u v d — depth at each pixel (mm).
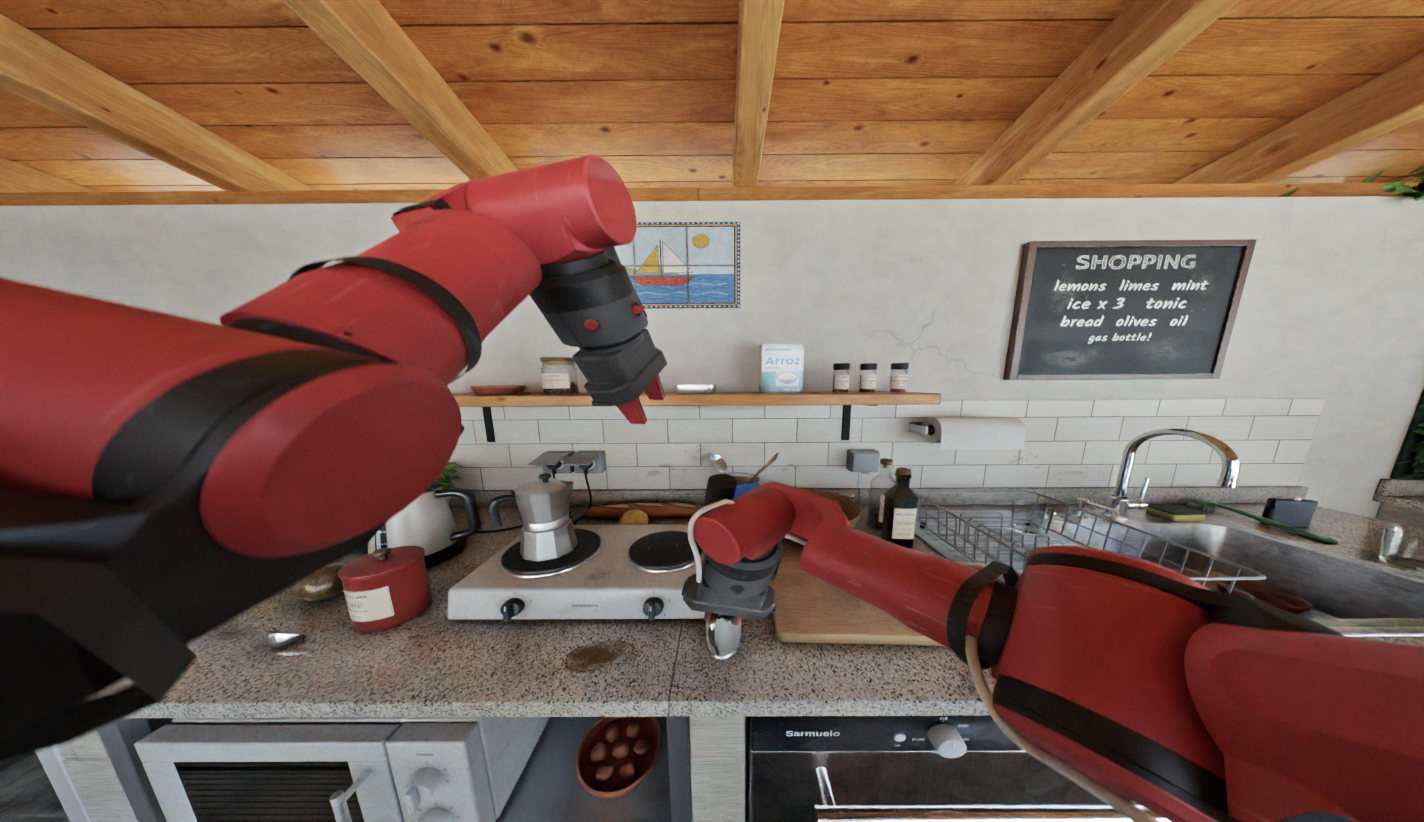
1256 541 865
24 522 57
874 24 740
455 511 1054
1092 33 760
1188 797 128
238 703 426
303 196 1079
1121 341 989
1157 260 947
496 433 1054
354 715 429
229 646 518
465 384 1034
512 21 731
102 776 487
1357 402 1040
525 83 866
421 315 150
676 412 1040
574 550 676
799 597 601
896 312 992
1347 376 1025
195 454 70
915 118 973
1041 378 1002
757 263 967
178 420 71
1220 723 135
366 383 92
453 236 175
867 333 1003
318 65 819
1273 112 960
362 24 660
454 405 131
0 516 57
